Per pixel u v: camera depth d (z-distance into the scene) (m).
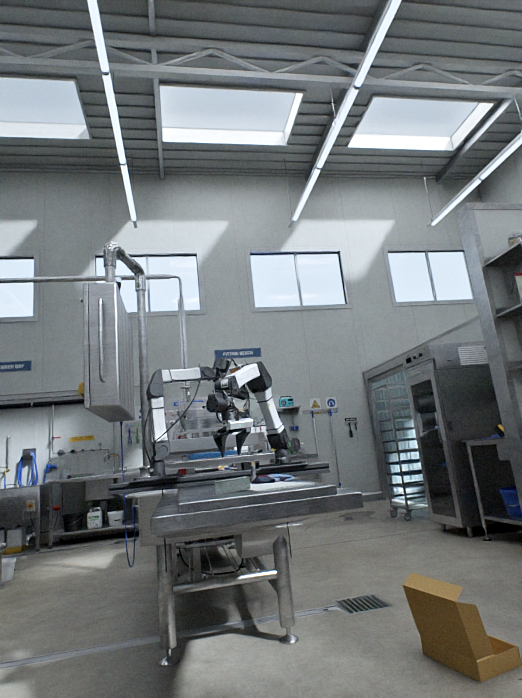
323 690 1.841
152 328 7.848
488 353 2.491
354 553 4.124
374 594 2.948
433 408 5.081
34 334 7.485
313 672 1.998
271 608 2.882
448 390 4.571
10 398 7.184
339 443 7.925
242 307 8.226
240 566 3.813
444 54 6.661
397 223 9.243
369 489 7.820
